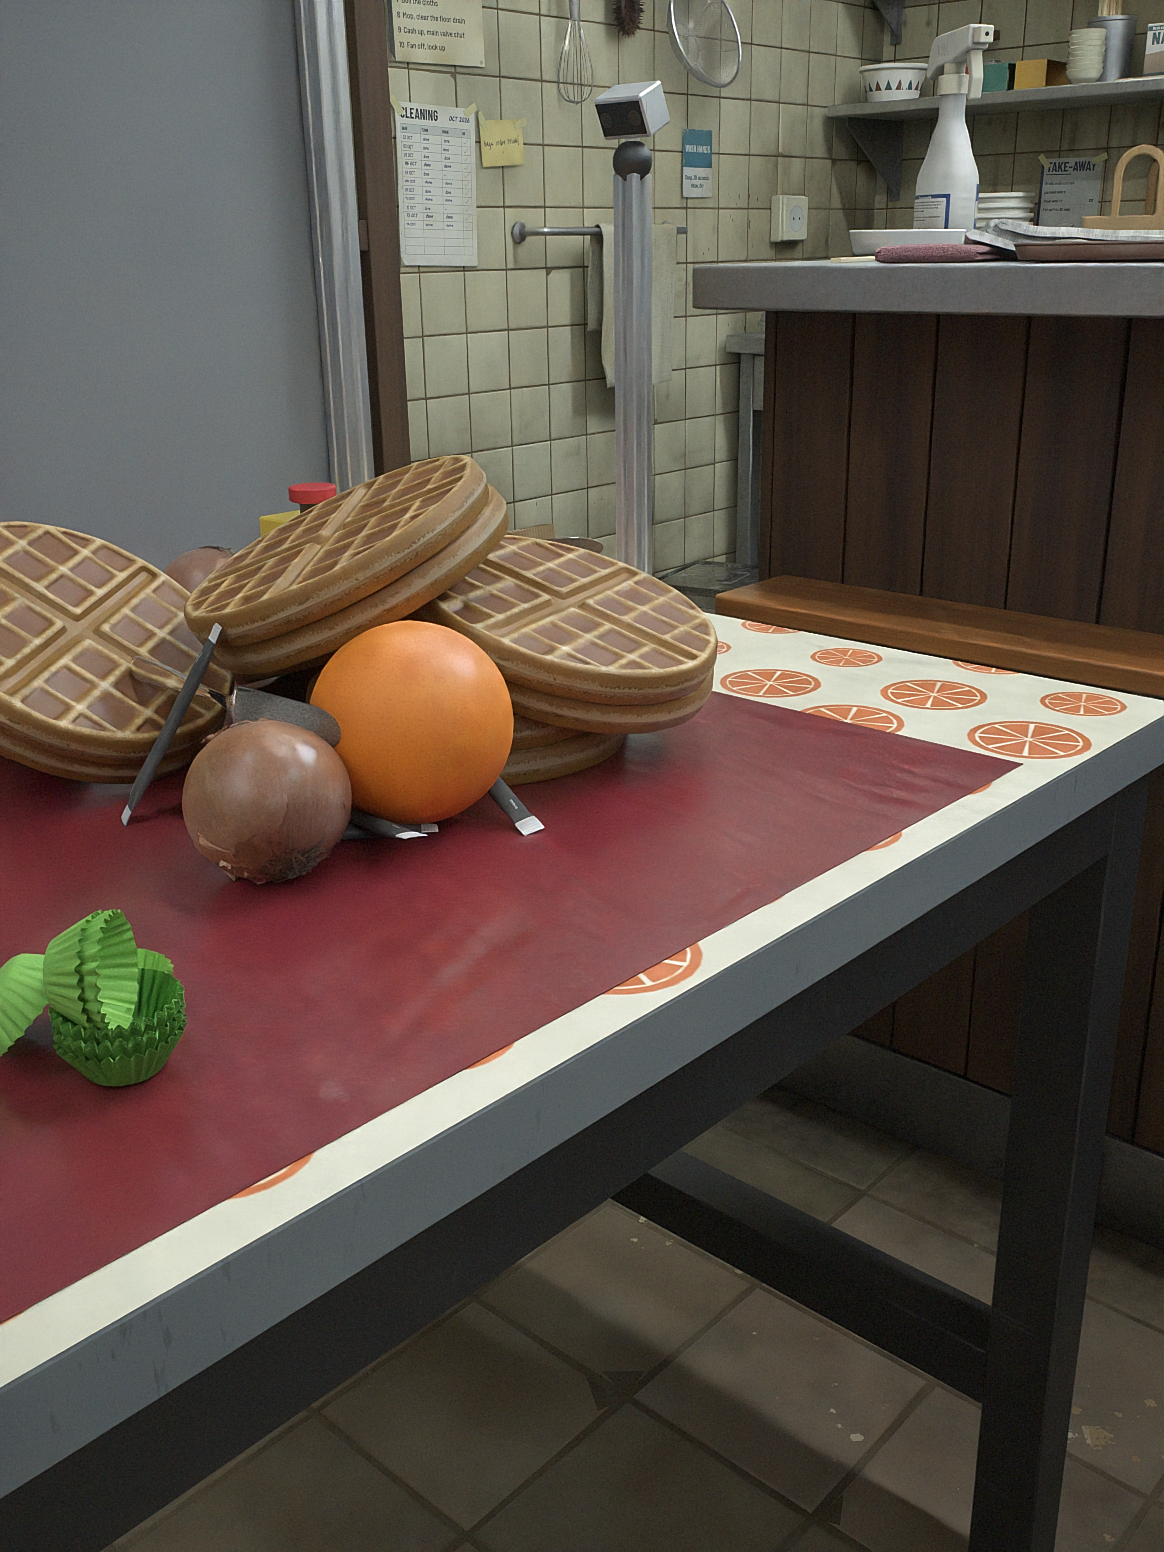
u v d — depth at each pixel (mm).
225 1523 1198
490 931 609
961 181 1543
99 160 1125
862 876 657
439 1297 507
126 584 840
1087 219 2759
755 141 2930
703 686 798
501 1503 1214
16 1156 463
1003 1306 1032
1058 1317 1006
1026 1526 1072
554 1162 539
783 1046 644
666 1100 585
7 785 785
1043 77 2794
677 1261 1493
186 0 1148
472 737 675
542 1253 1509
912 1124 1670
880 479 1478
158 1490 432
